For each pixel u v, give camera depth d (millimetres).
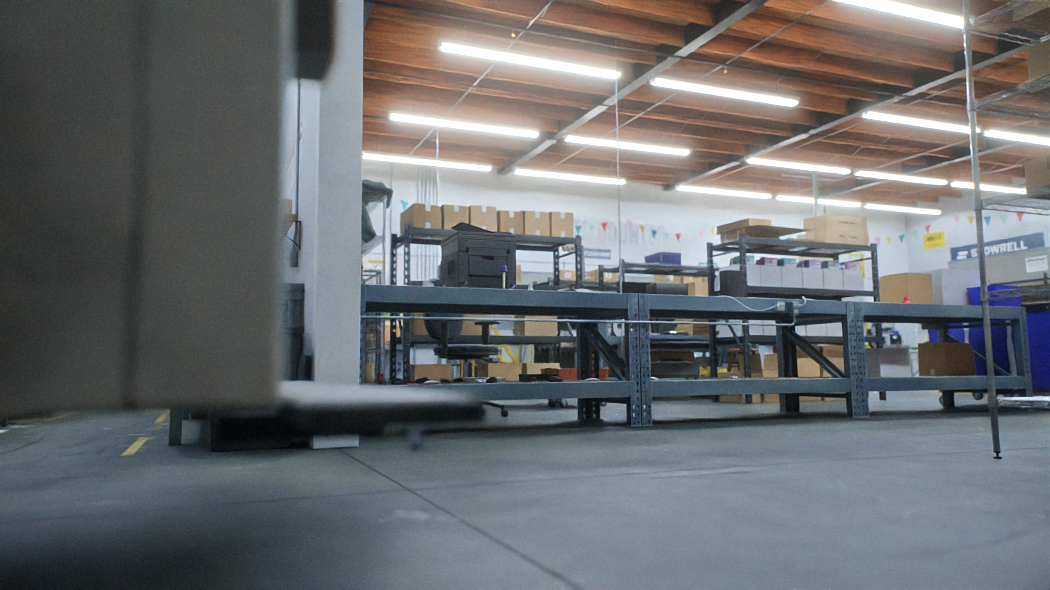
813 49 10340
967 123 12068
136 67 677
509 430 4737
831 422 5244
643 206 16765
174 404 662
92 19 667
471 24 9101
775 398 8293
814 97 11962
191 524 1929
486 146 13719
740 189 17387
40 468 3149
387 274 14359
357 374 3860
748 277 8295
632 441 3959
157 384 657
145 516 2049
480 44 9794
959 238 18447
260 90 716
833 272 8786
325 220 3875
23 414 619
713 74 10483
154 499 2321
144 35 685
